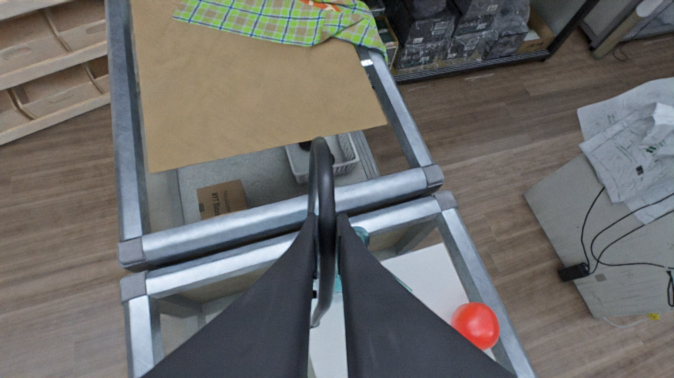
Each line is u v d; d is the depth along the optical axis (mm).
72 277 1355
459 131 1875
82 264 1379
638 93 1096
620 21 2066
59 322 1284
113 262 1395
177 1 787
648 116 1006
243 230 582
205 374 61
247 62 732
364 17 783
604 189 1324
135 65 1646
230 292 799
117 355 1259
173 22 758
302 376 68
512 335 548
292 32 780
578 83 2138
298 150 1017
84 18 1505
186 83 692
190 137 640
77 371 1225
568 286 1561
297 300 84
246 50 746
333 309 537
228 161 981
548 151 1882
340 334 522
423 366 64
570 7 1932
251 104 687
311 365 782
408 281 568
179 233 561
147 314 505
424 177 657
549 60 2200
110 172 1558
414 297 86
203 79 700
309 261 106
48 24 1361
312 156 207
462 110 1942
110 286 1356
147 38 731
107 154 1594
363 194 628
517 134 1910
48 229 1423
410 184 650
